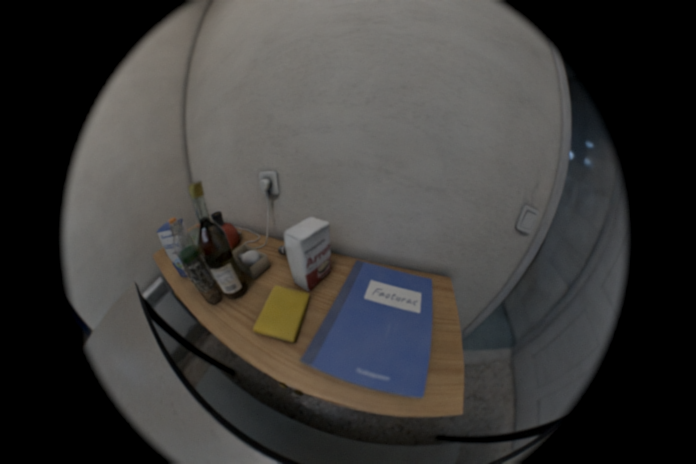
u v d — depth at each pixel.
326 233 0.386
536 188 0.227
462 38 0.102
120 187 0.203
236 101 0.358
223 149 0.480
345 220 0.488
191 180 0.648
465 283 0.464
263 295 0.376
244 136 0.429
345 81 0.278
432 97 0.244
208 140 0.475
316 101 0.324
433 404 0.160
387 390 0.193
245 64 0.268
